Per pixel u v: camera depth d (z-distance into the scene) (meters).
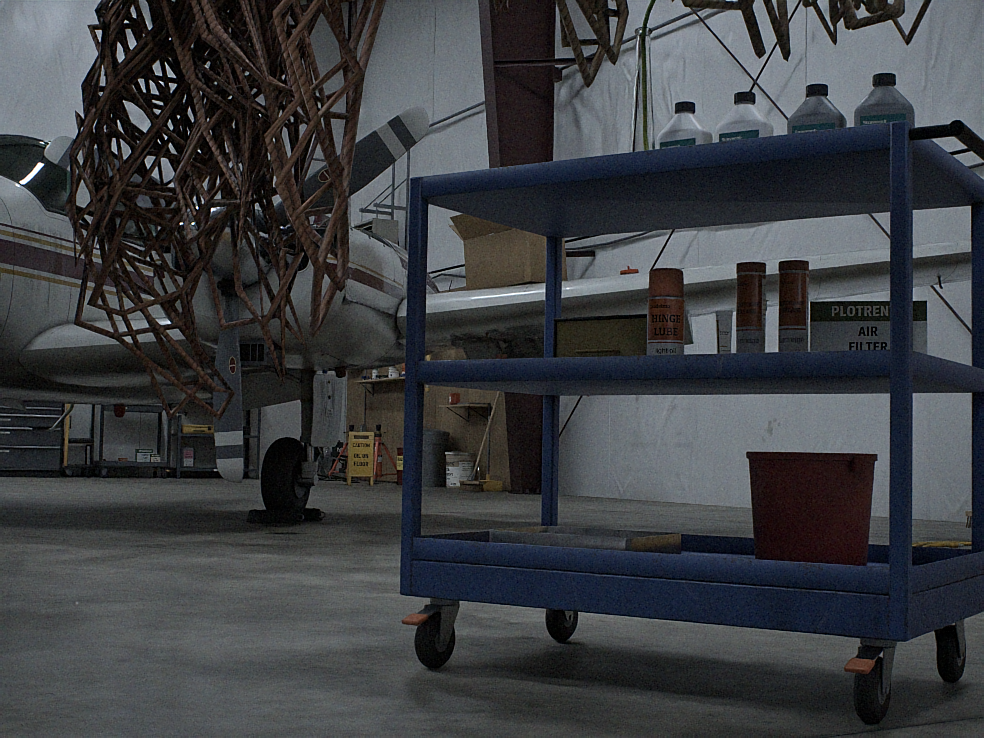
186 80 0.739
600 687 2.246
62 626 2.841
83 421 15.346
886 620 1.948
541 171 2.322
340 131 17.411
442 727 1.895
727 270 6.110
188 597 3.441
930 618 2.042
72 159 0.739
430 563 2.399
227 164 0.723
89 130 0.742
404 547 2.430
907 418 1.950
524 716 1.986
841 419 9.433
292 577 4.033
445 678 2.304
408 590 2.420
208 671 2.321
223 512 7.854
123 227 0.758
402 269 6.483
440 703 2.075
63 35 15.676
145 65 0.760
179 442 15.468
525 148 12.674
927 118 8.908
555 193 2.392
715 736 1.869
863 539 2.223
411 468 2.433
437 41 15.286
